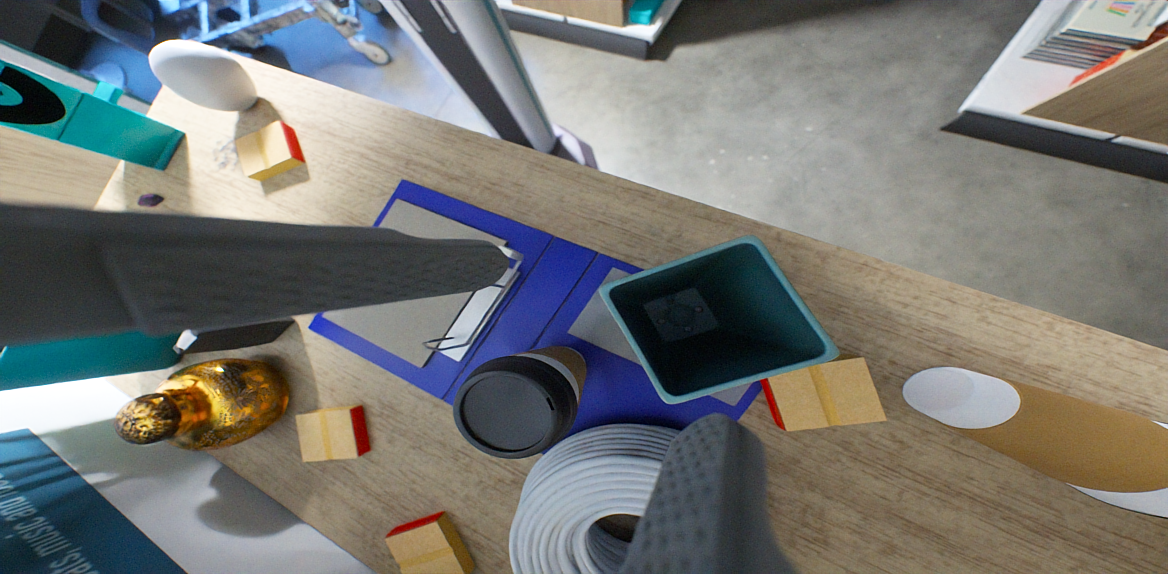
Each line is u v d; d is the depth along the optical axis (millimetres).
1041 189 908
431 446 252
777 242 212
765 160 1058
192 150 324
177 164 327
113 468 258
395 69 1374
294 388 282
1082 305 875
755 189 1058
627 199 233
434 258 68
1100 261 873
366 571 258
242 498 275
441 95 1321
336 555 260
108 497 239
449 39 538
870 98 1007
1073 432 134
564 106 1210
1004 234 919
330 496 268
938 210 954
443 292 82
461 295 248
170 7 1265
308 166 293
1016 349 183
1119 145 809
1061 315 883
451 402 249
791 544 200
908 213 968
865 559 192
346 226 58
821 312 204
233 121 315
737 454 52
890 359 195
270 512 273
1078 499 174
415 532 238
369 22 1417
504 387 129
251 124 310
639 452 174
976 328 188
